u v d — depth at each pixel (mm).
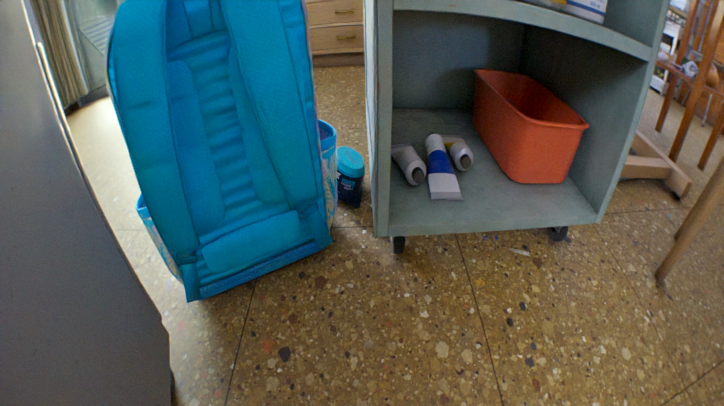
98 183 792
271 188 387
